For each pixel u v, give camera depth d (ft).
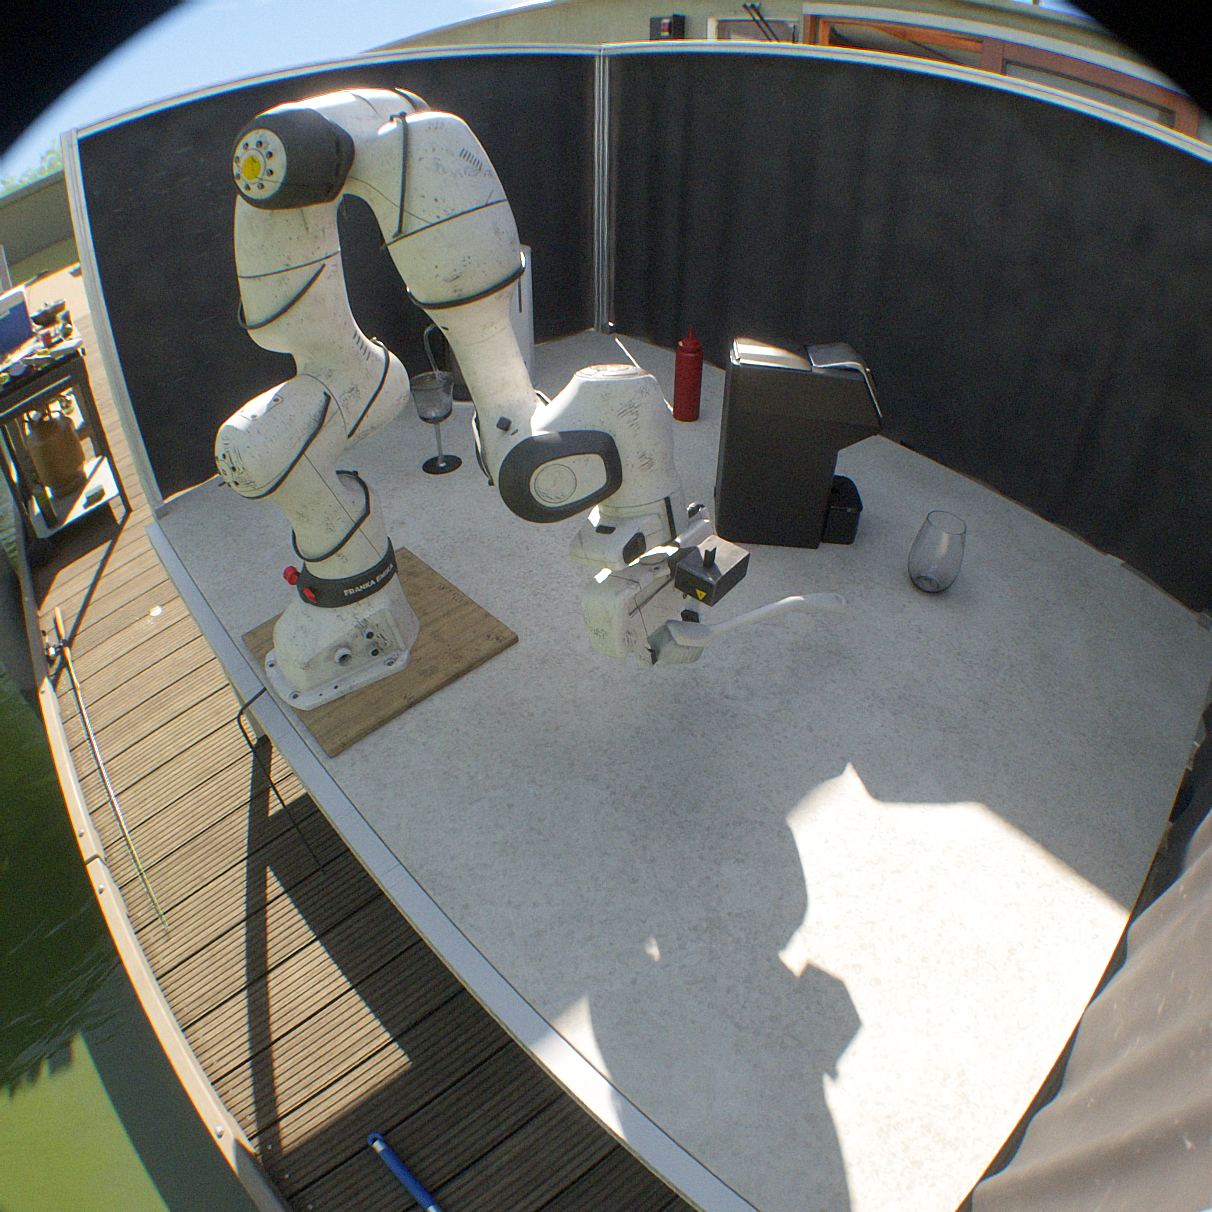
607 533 2.303
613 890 2.414
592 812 2.631
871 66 3.076
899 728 2.917
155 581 7.409
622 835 2.566
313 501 2.427
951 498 4.232
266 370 4.249
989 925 2.282
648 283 5.594
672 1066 1.990
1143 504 3.587
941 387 4.239
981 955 2.203
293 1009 4.218
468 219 1.598
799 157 3.909
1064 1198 1.156
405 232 1.603
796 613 3.401
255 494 2.243
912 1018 2.065
